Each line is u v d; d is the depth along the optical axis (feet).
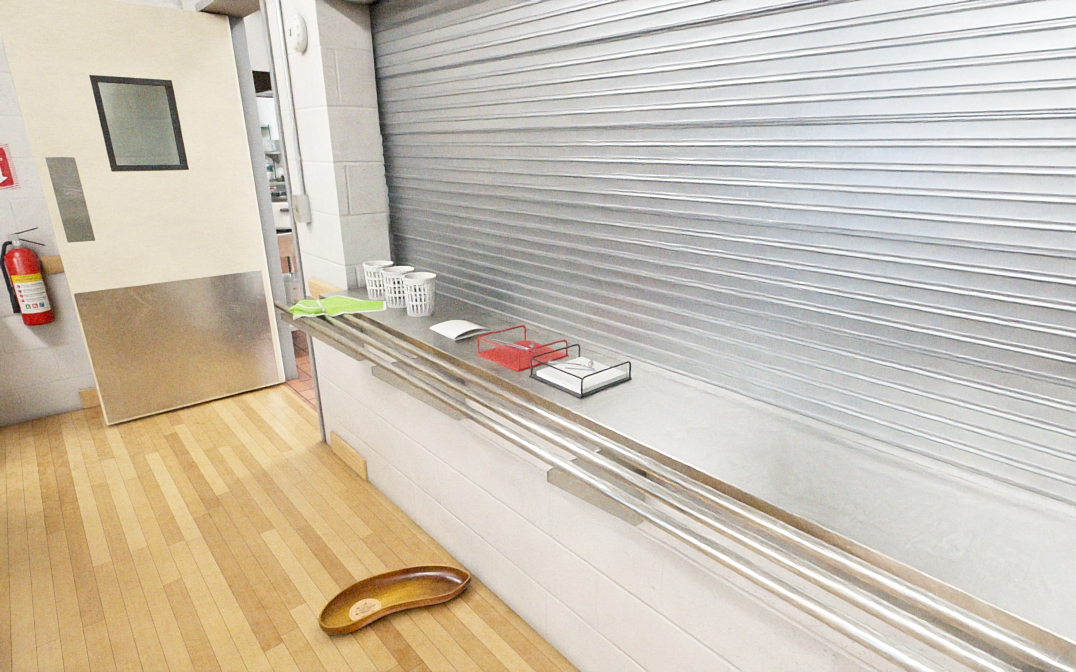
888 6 3.208
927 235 3.328
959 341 3.346
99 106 9.246
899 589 2.559
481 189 6.373
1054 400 3.098
